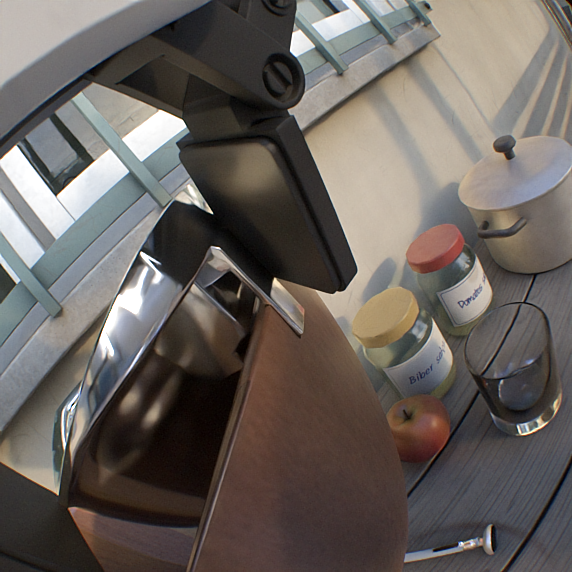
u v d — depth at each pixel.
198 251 0.076
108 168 0.362
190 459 0.084
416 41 0.469
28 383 0.286
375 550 0.093
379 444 0.114
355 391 0.111
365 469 0.097
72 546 0.055
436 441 0.302
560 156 0.328
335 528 0.078
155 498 0.078
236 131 0.063
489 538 0.200
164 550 0.253
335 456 0.085
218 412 0.094
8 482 0.056
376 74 0.433
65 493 0.061
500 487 0.251
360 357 0.486
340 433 0.091
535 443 0.255
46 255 0.289
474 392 0.358
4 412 0.274
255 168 0.065
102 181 0.361
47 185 0.353
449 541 0.244
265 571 0.059
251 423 0.067
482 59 0.620
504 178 0.384
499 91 0.644
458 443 0.324
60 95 0.058
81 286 0.306
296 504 0.070
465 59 0.588
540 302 0.367
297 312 0.095
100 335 0.059
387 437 0.129
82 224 0.302
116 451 0.069
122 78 0.056
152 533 0.260
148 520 0.082
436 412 0.311
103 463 0.067
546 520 0.190
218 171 0.073
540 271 0.392
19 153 0.315
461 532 0.243
